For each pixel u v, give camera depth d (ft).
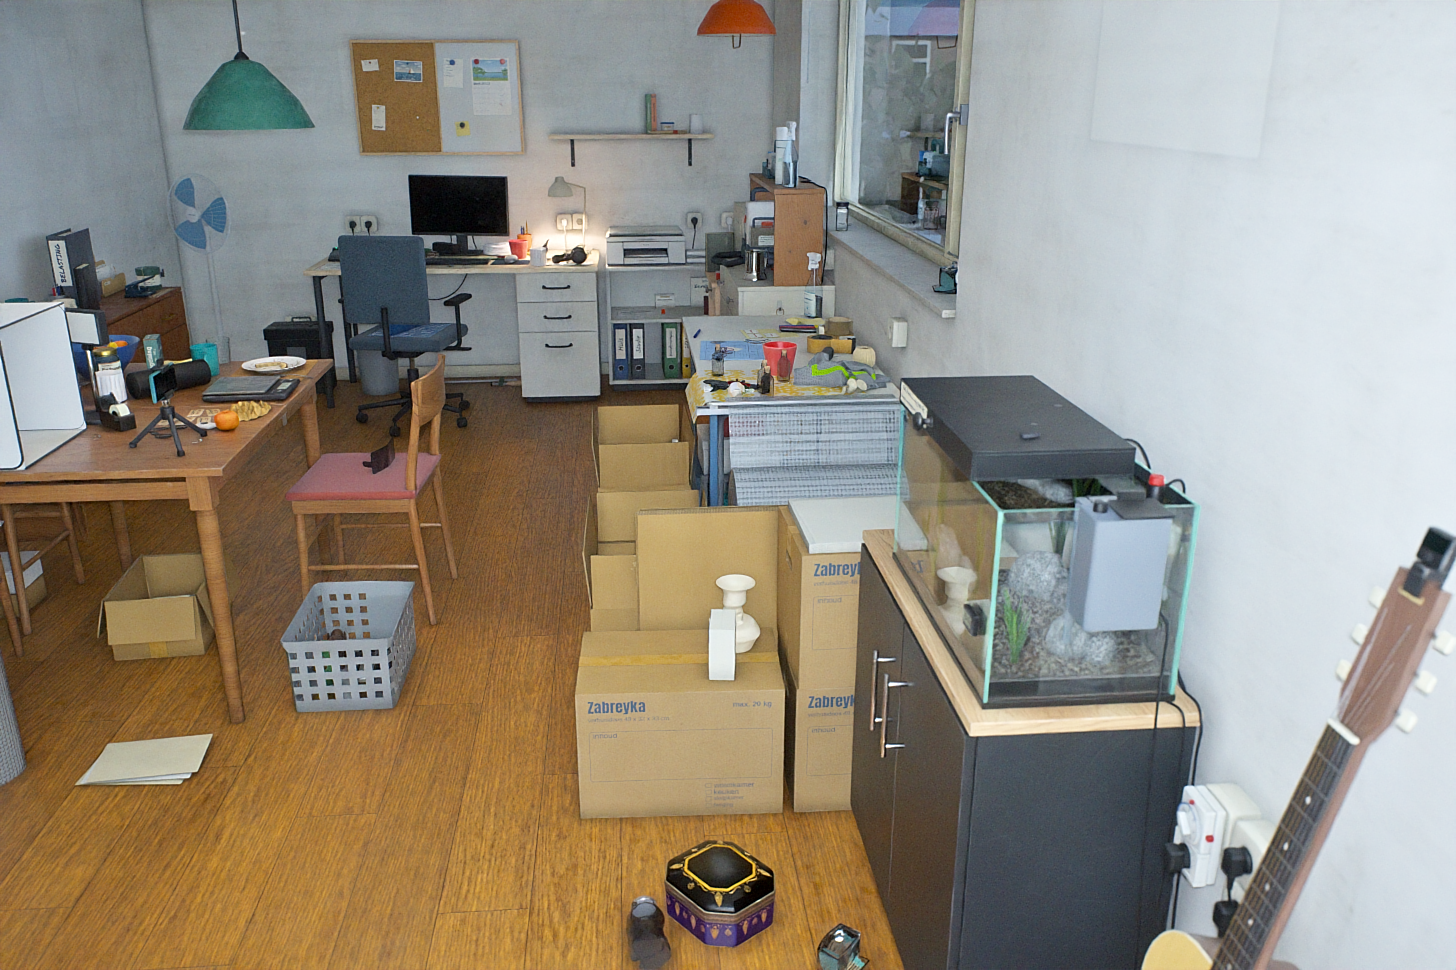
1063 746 5.766
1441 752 4.189
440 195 20.974
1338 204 4.697
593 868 8.416
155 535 14.654
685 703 8.706
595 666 9.057
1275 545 5.223
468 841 8.719
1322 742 4.142
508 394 21.282
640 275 22.097
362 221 21.345
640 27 20.796
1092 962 6.223
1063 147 7.567
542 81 20.954
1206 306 5.778
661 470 13.110
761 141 21.604
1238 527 5.535
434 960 7.535
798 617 8.584
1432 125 4.144
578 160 21.447
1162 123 6.188
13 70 15.669
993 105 8.942
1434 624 3.826
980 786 5.802
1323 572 4.869
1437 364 4.153
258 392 11.282
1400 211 4.326
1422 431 4.241
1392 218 4.372
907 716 6.901
